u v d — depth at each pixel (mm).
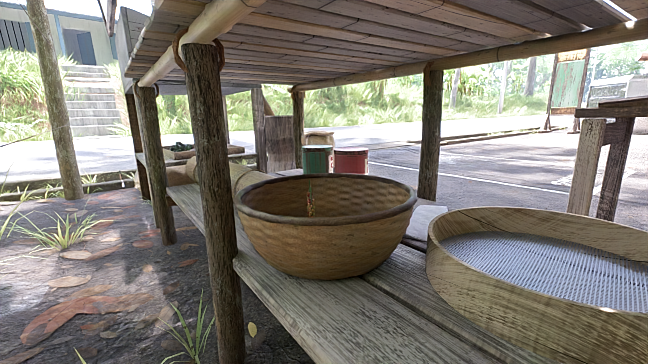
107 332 668
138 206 1630
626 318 264
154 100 1018
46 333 671
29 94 7610
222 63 475
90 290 834
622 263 444
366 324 351
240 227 668
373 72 949
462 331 337
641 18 492
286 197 640
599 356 278
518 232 562
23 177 2176
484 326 339
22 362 596
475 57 689
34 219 1419
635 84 5024
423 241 573
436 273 410
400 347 316
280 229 392
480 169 2432
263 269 482
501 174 2221
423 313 376
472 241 568
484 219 566
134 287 846
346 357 304
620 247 466
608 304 352
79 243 1159
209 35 394
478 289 339
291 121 2133
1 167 2680
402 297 403
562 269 430
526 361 295
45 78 1652
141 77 991
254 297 783
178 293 811
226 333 543
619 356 273
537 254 522
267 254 439
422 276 451
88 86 7912
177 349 612
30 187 2056
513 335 316
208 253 517
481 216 564
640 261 444
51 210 1574
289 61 780
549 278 408
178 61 440
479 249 497
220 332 546
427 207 730
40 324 701
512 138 5037
